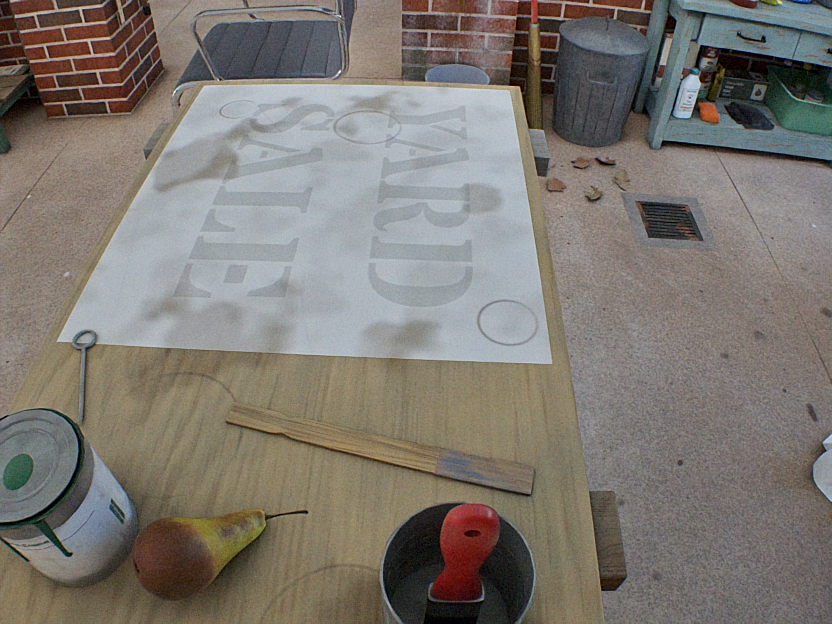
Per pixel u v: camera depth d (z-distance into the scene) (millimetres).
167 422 592
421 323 688
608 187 2131
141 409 601
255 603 475
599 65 2044
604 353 1614
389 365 648
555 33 2375
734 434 1441
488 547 318
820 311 1739
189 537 448
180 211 820
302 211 821
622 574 508
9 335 1609
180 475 553
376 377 637
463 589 371
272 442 581
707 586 1181
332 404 613
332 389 625
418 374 641
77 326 674
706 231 1982
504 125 986
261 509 533
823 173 2289
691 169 2239
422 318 694
